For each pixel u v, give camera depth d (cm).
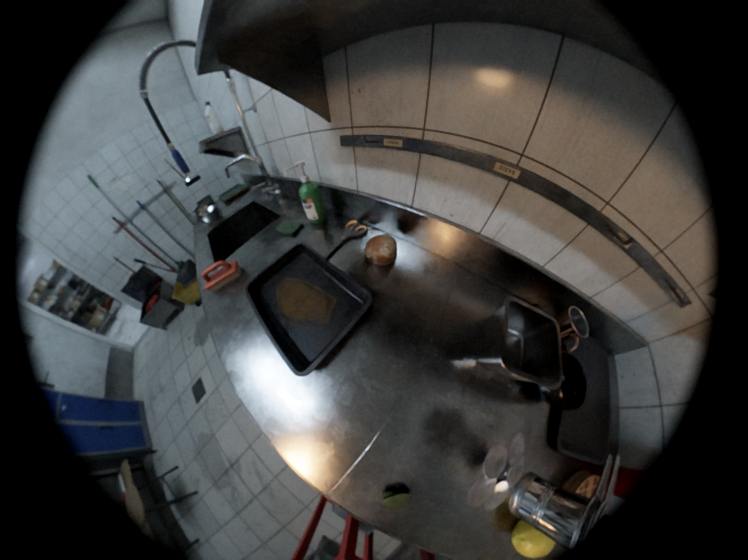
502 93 10.6
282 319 31.2
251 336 28.3
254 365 24.1
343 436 16.6
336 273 36.0
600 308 12.9
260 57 10.6
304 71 17.9
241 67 9.9
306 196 44.7
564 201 13.1
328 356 26.4
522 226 22.2
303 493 31.2
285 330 29.5
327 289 36.3
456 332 27.8
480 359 21.9
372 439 16.2
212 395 65.1
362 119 27.4
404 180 34.0
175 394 53.7
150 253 81.9
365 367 25.0
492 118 14.3
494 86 10.5
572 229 14.4
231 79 24.0
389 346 27.4
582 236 13.2
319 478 11.0
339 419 18.7
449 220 33.9
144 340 75.4
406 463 12.8
